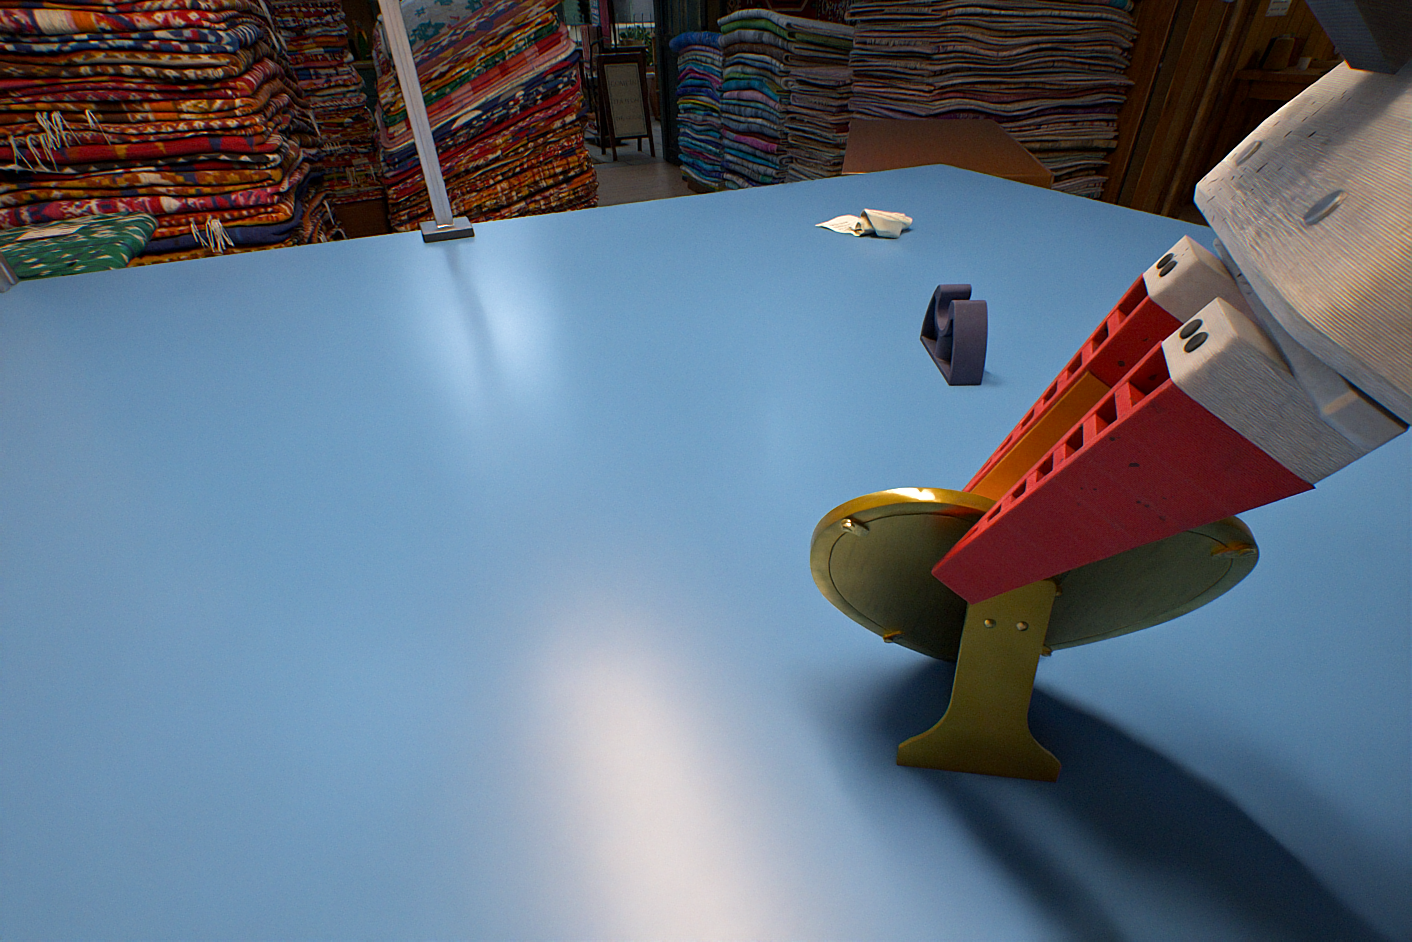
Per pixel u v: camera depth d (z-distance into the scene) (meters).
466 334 0.554
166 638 0.285
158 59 1.190
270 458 0.402
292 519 0.352
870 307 0.581
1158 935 0.185
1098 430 0.139
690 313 0.580
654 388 0.465
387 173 1.959
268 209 1.359
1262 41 3.650
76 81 1.174
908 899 0.194
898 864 0.202
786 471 0.377
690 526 0.338
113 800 0.225
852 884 0.198
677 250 0.737
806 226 0.805
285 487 0.376
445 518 0.349
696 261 0.702
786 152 3.498
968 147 1.354
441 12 2.762
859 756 0.232
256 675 0.268
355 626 0.288
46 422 0.447
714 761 0.232
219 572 0.319
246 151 1.304
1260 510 0.337
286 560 0.325
